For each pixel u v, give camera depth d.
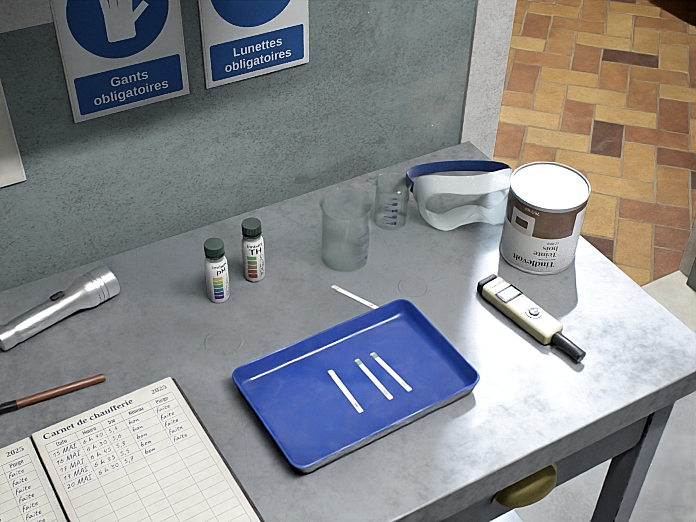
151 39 1.152
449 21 1.389
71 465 1.014
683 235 2.787
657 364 1.164
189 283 1.259
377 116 1.429
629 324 1.217
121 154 1.234
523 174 1.270
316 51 1.297
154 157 1.264
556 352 1.176
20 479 1.002
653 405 1.153
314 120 1.370
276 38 1.246
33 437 1.041
